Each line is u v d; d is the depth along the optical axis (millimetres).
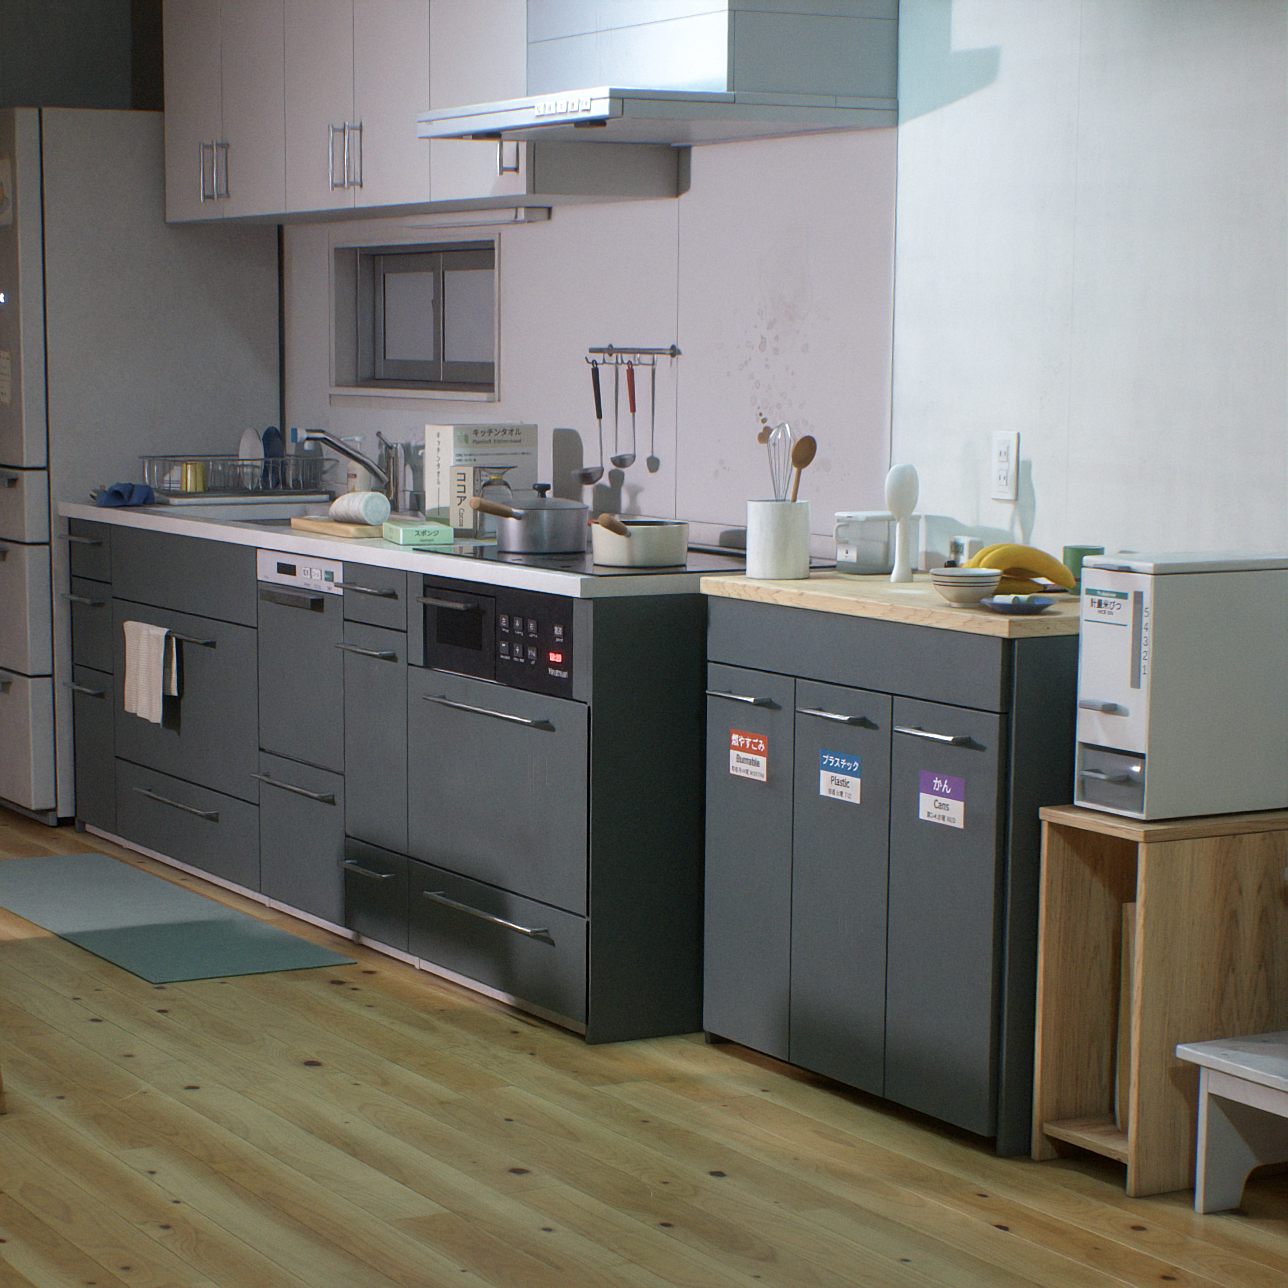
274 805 6759
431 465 6623
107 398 7842
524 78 6081
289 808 6687
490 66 6202
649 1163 4779
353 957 6339
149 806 7434
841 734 5095
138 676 7285
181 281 7889
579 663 5494
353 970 6211
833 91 5518
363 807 6349
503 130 6012
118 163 7765
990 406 5407
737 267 6092
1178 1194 4614
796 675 5202
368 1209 4525
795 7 5456
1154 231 4988
